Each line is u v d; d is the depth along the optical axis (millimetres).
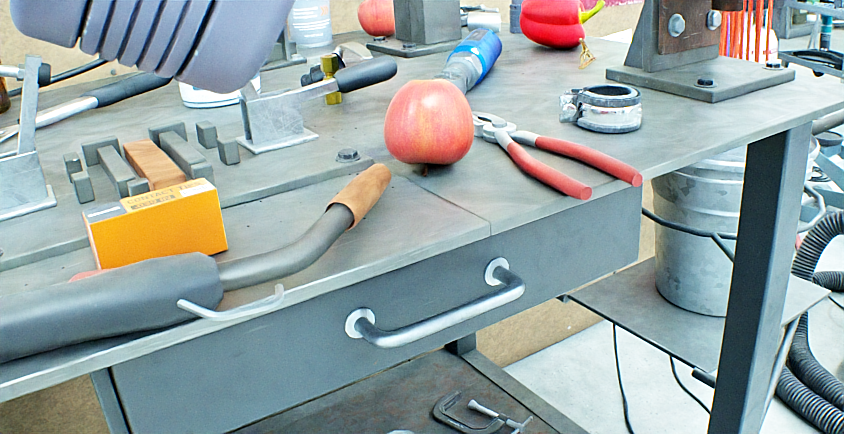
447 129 486
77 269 409
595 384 1613
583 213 588
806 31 5413
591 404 1549
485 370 1368
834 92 662
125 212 379
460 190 484
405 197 479
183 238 401
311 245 373
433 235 421
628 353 1713
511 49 932
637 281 1164
